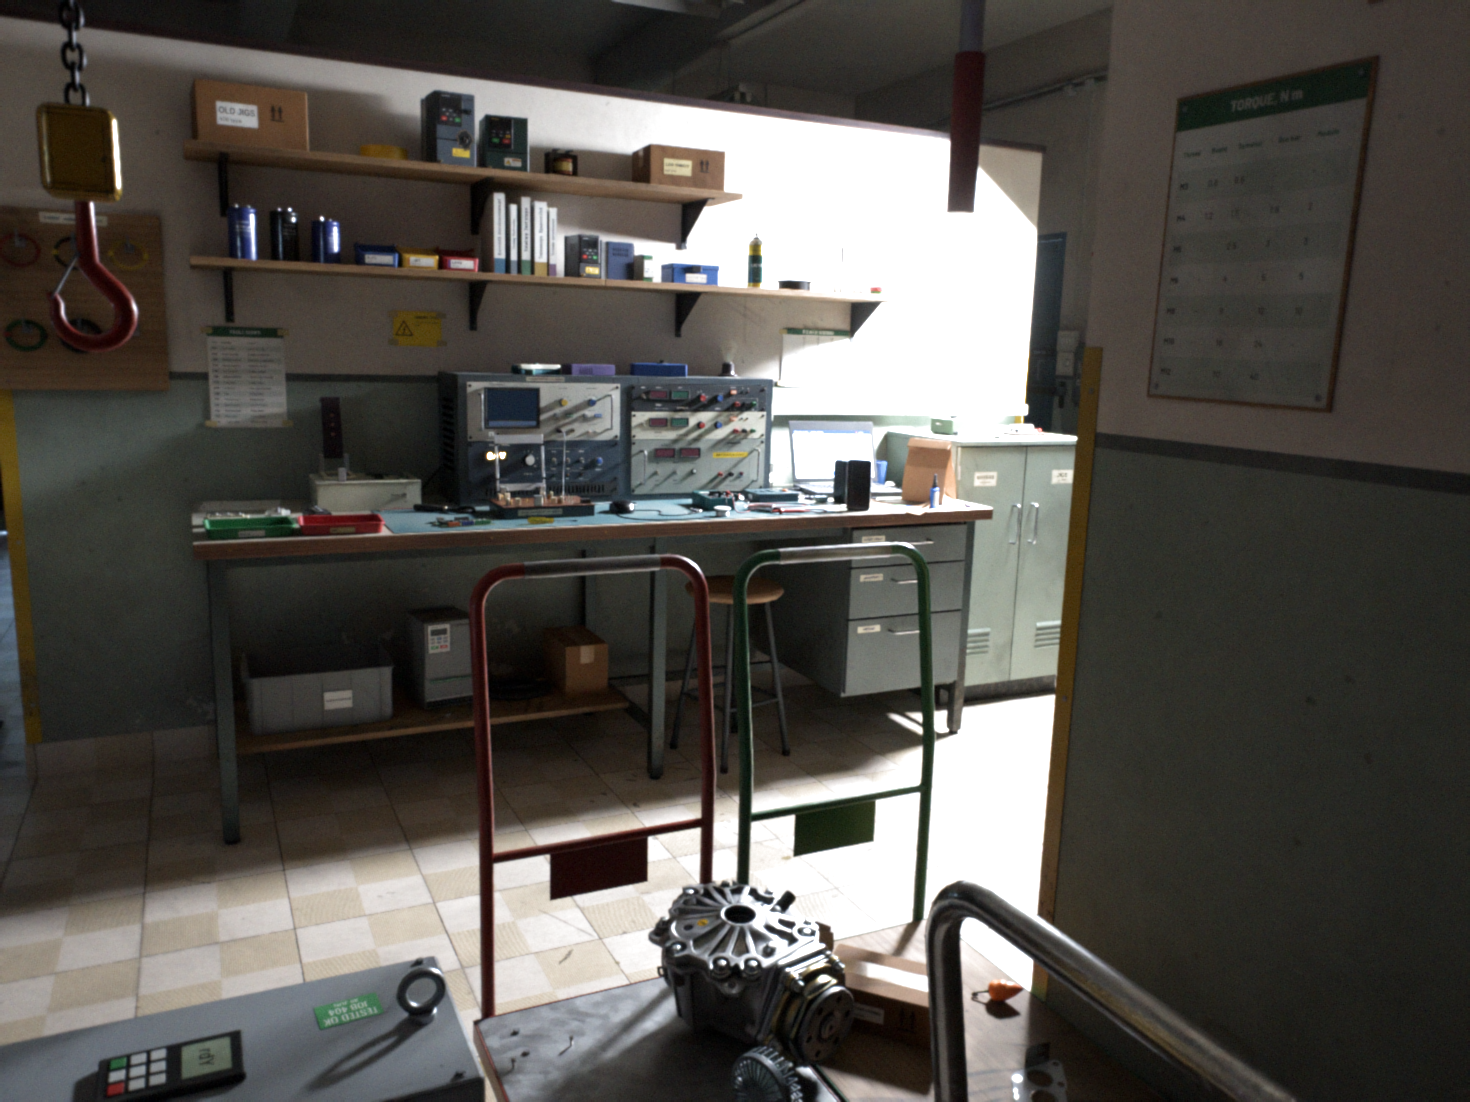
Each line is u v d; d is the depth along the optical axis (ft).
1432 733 4.372
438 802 10.413
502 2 22.512
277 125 10.009
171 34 10.132
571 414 11.377
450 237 11.540
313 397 11.230
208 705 11.302
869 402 14.110
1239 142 5.007
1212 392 5.211
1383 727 4.553
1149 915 5.753
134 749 11.053
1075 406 22.450
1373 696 4.585
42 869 8.904
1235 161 5.031
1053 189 23.307
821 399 13.798
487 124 10.919
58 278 10.054
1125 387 5.712
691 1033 6.034
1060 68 22.940
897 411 14.191
